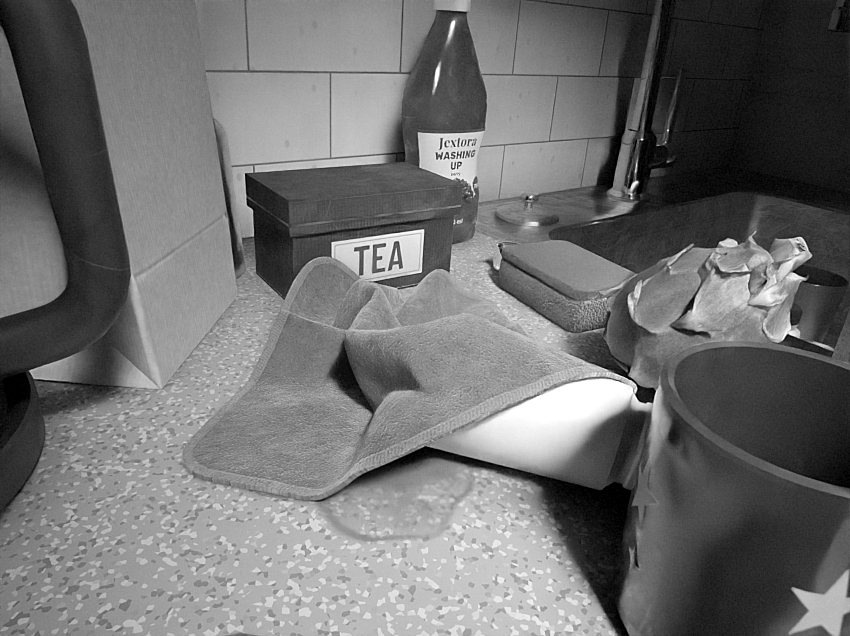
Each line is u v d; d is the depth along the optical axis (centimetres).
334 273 42.5
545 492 27.2
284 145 54.1
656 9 68.9
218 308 40.3
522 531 25.0
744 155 104.8
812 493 14.5
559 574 23.1
